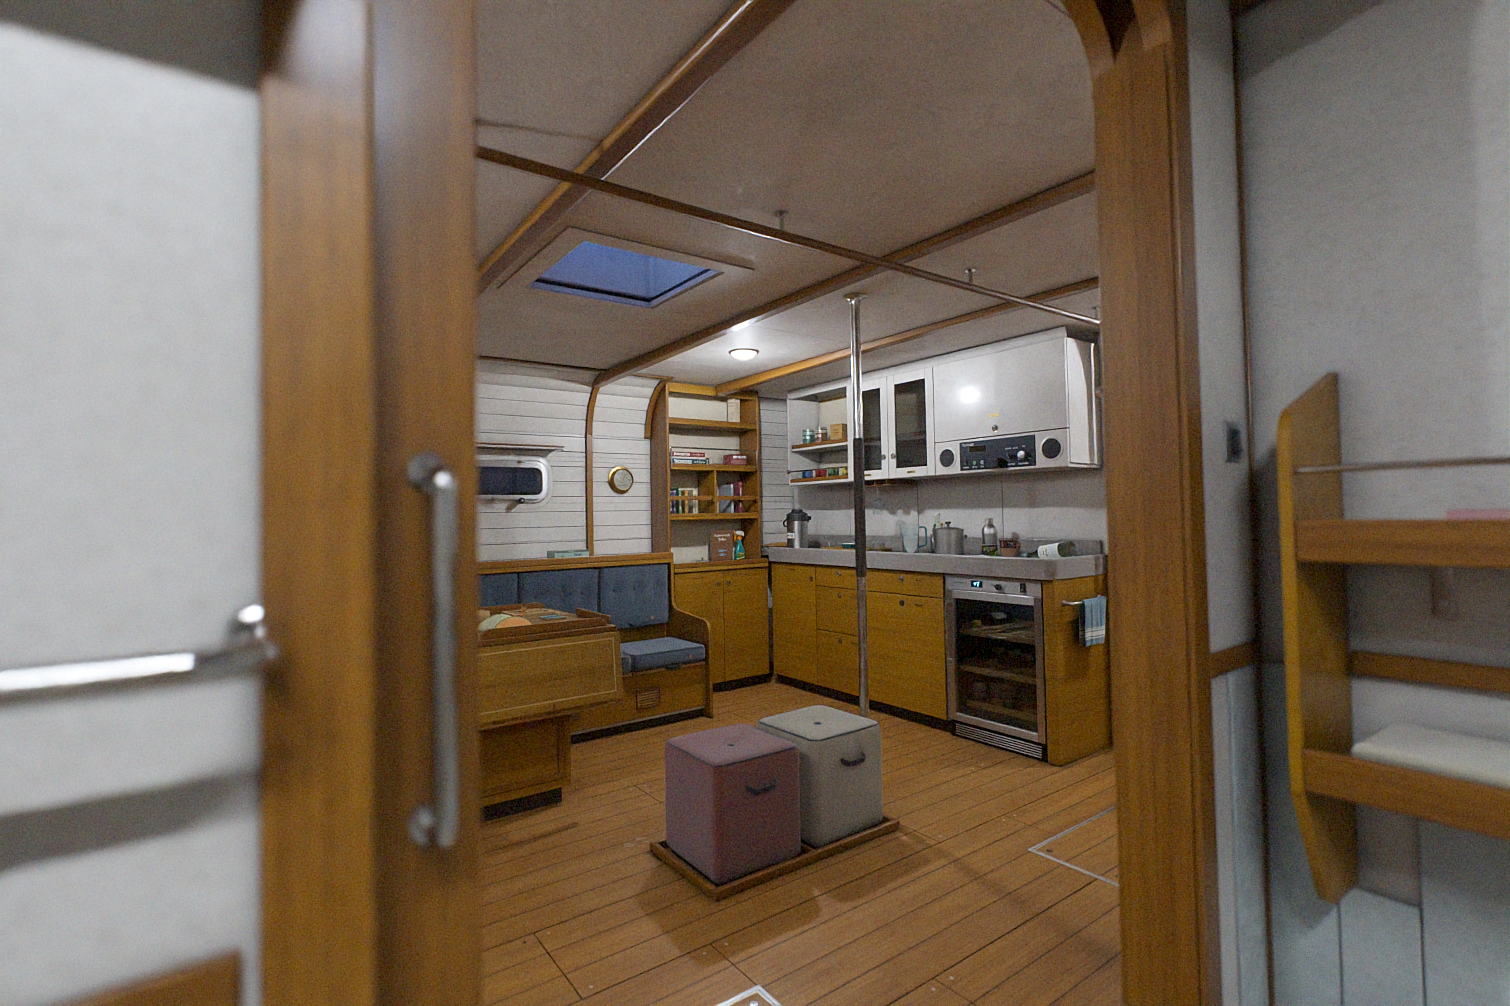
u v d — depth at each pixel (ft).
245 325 1.233
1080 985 5.794
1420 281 3.291
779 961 6.175
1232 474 3.669
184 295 1.186
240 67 1.242
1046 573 10.803
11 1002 1.041
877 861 7.910
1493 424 3.101
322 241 1.277
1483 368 3.126
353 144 1.312
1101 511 11.750
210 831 1.182
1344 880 3.333
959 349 12.813
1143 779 3.448
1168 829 3.356
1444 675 3.182
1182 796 3.307
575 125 5.262
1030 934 6.501
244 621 1.202
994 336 11.899
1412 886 3.310
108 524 1.121
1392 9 3.373
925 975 5.954
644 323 10.704
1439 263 3.240
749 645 15.961
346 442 1.289
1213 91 3.690
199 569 1.185
